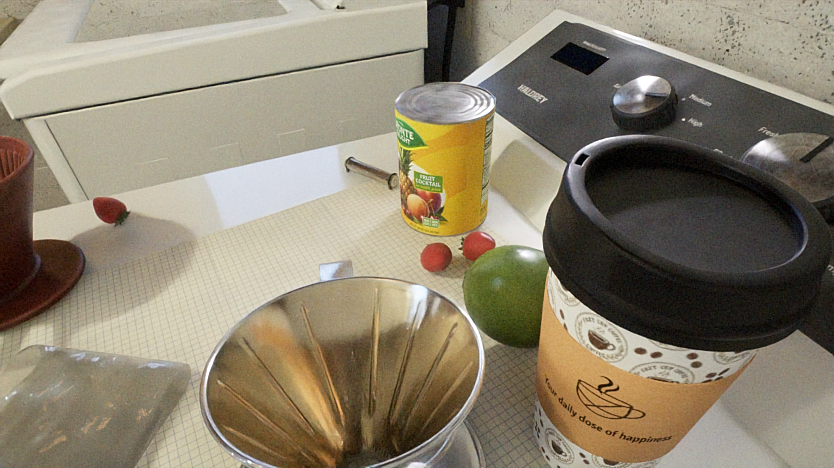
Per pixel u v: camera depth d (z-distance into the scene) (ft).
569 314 0.560
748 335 0.438
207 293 1.143
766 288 0.416
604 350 0.534
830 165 0.890
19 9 3.756
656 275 0.434
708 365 0.492
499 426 0.852
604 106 1.356
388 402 0.795
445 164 1.141
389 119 3.098
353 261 1.217
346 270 0.838
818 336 0.810
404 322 0.785
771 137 0.986
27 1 3.748
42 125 2.342
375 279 0.801
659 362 0.501
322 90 2.810
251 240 1.299
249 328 0.717
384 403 0.798
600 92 1.396
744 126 1.108
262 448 0.606
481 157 1.169
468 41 3.348
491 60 1.771
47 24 2.816
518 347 0.929
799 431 0.784
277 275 1.185
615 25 2.115
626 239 0.459
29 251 1.136
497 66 1.731
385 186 1.492
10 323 1.051
